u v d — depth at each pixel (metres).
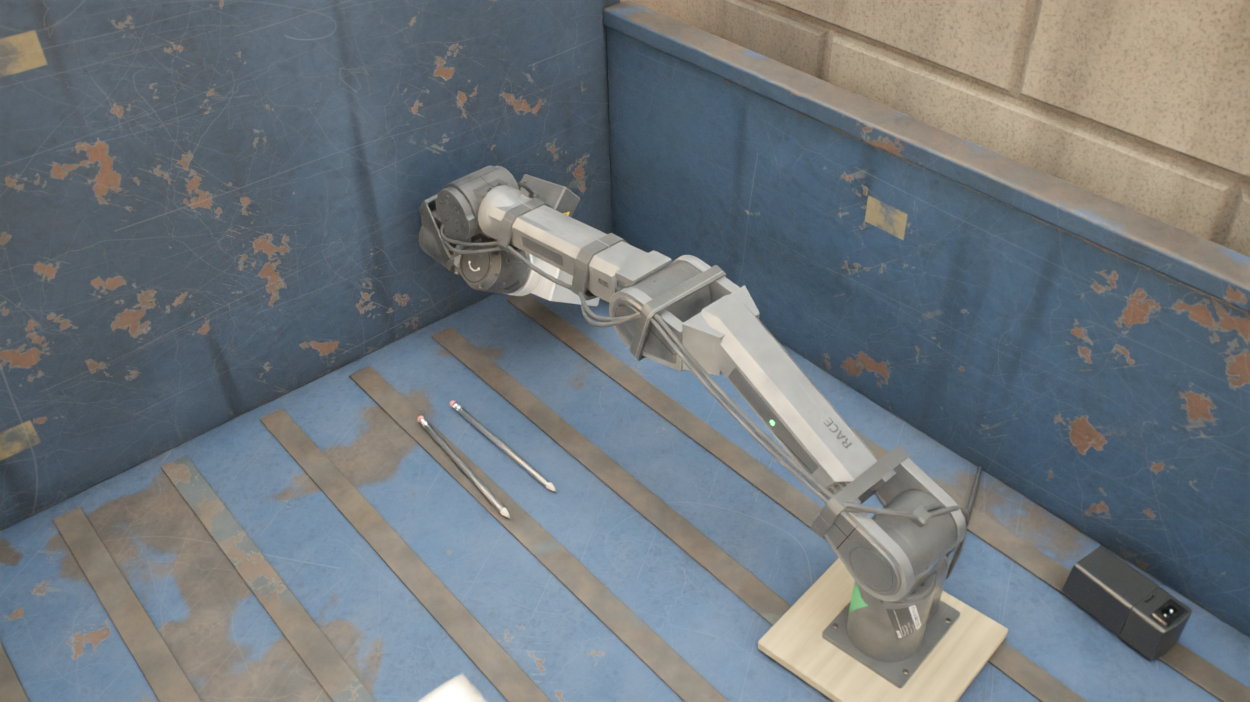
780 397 0.873
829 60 1.226
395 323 1.289
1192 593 0.974
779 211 1.185
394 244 1.232
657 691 0.919
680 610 0.985
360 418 1.198
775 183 1.171
